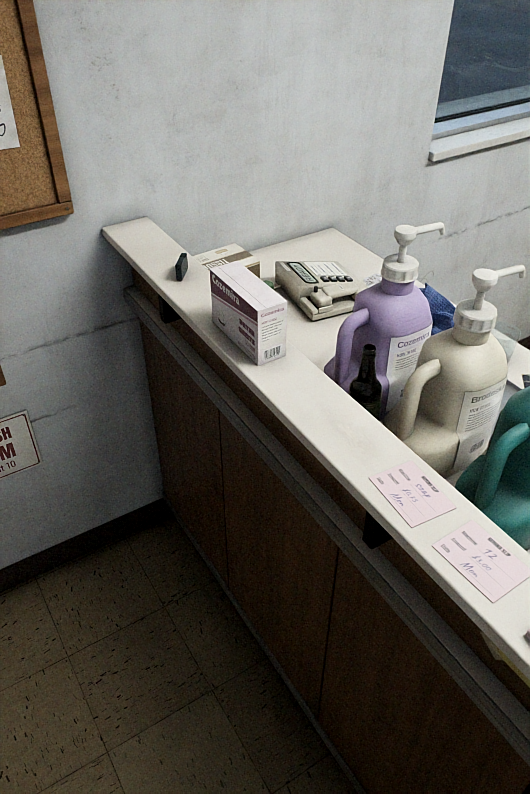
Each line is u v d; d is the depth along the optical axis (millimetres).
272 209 1779
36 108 1309
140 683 1806
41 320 1590
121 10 1306
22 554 1993
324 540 1199
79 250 1543
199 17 1395
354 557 1049
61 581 2060
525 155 2226
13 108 1286
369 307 1159
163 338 1514
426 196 2076
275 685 1802
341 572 1183
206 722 1725
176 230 1654
